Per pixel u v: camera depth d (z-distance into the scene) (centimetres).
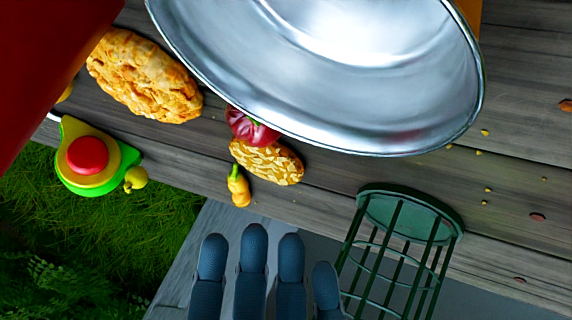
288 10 26.8
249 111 27.9
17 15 27.5
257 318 26.8
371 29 25.4
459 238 41.9
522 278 45.0
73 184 56.6
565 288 43.2
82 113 56.5
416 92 24.9
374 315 127.2
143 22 35.4
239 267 27.7
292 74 28.0
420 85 24.9
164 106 39.9
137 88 39.5
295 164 42.0
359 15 24.9
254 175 50.9
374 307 127.6
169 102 39.2
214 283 26.7
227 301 85.5
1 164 28.3
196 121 45.8
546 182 31.8
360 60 27.5
